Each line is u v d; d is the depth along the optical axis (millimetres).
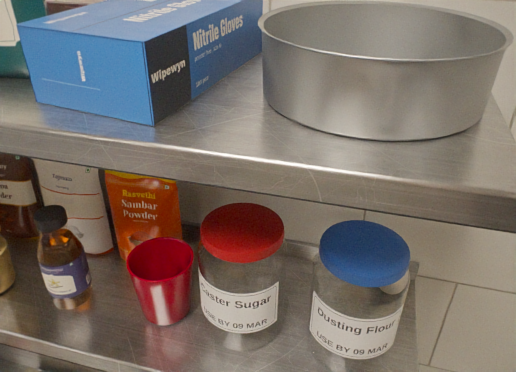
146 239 669
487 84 325
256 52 500
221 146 317
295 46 316
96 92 349
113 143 329
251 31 474
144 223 658
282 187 309
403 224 648
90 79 345
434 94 303
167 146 319
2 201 719
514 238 613
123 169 339
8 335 595
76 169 657
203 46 386
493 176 284
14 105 378
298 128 343
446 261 661
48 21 357
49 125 345
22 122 349
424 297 707
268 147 316
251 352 570
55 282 593
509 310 677
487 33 380
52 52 347
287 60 329
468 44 404
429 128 318
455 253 650
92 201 674
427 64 290
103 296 649
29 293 653
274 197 685
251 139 327
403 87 298
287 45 323
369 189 292
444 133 325
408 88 299
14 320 611
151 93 332
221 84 423
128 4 416
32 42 351
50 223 556
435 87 300
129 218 658
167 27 342
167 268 638
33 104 380
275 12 411
